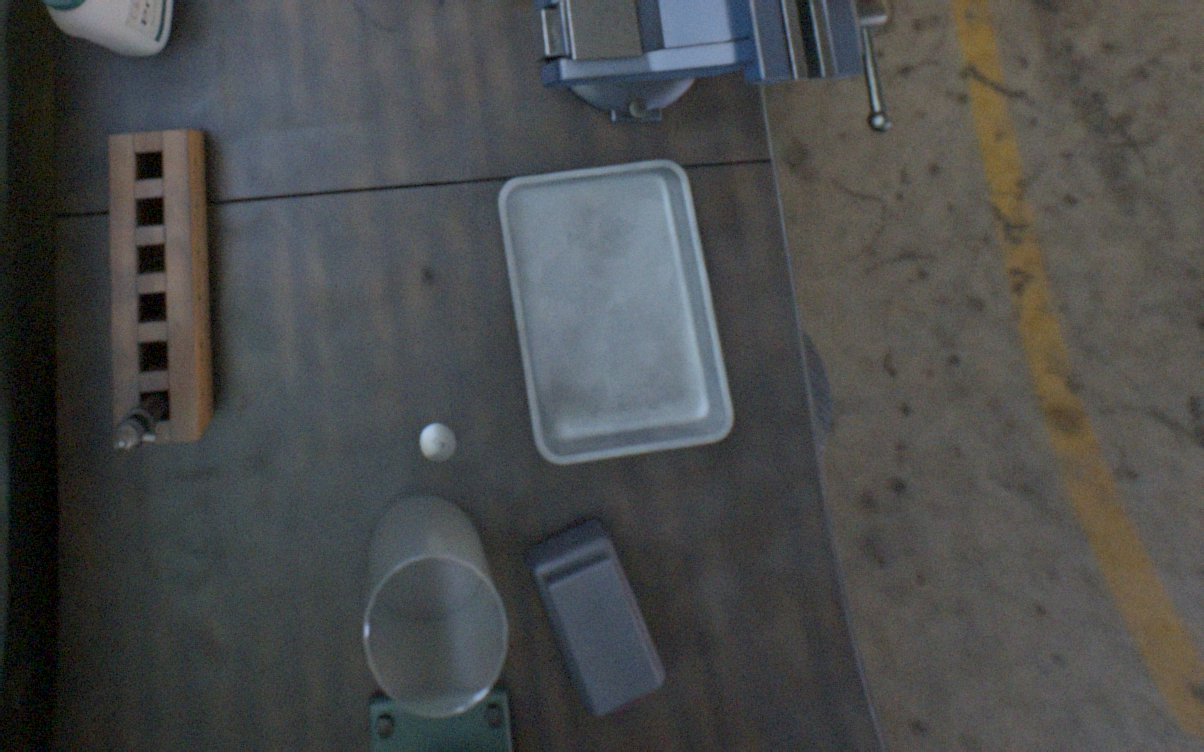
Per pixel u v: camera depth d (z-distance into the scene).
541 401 0.819
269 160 0.857
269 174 0.854
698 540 0.803
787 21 0.711
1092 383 1.675
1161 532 1.639
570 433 0.815
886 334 1.682
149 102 0.865
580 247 0.845
